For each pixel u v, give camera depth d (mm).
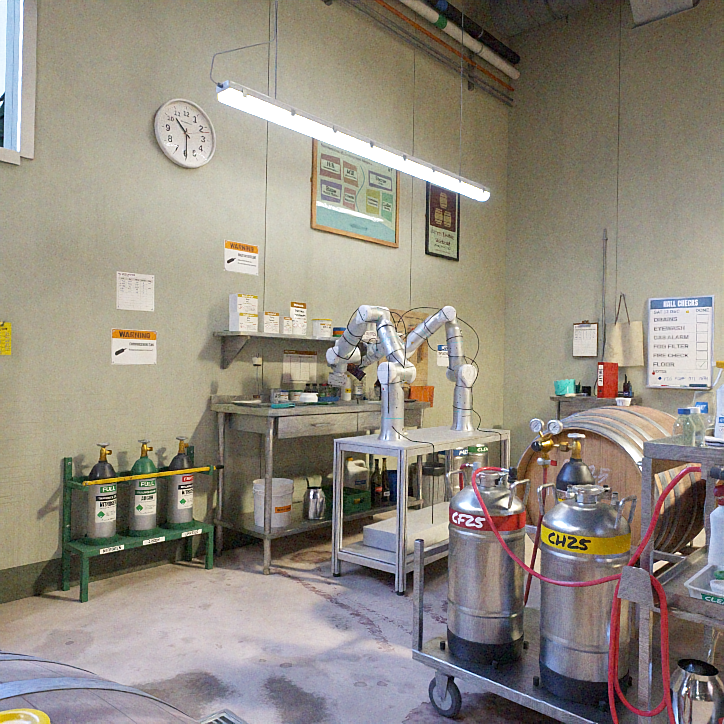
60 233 3116
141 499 3245
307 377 4327
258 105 3260
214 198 3768
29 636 2593
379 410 4025
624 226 5470
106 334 3291
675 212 5190
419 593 2082
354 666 2386
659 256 5269
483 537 1989
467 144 5743
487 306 6018
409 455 3173
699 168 5073
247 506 3966
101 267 3268
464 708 2106
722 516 1850
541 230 6001
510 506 1993
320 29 4390
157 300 3502
